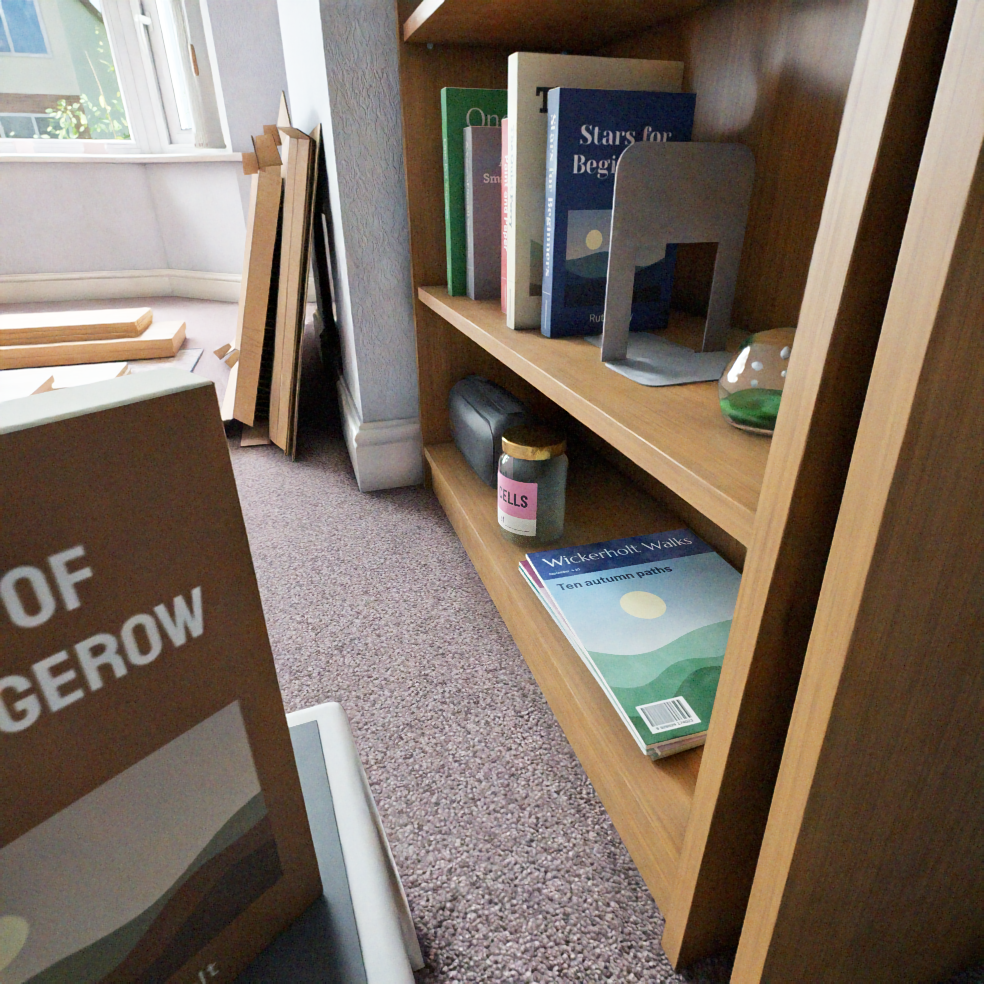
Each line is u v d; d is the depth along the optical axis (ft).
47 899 0.478
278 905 0.697
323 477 3.698
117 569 0.446
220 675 0.544
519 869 1.581
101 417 0.409
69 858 0.482
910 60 0.610
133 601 0.462
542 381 1.665
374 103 2.772
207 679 0.534
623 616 1.961
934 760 0.956
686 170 1.558
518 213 1.955
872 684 0.823
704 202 1.610
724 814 1.141
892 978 1.253
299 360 3.648
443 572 2.791
